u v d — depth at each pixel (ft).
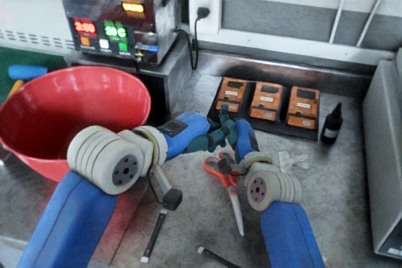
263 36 3.058
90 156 1.364
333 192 2.413
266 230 1.852
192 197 2.363
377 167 2.275
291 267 1.656
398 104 2.309
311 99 3.017
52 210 1.395
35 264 1.364
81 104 2.687
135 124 2.593
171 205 1.444
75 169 1.432
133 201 2.332
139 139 1.563
